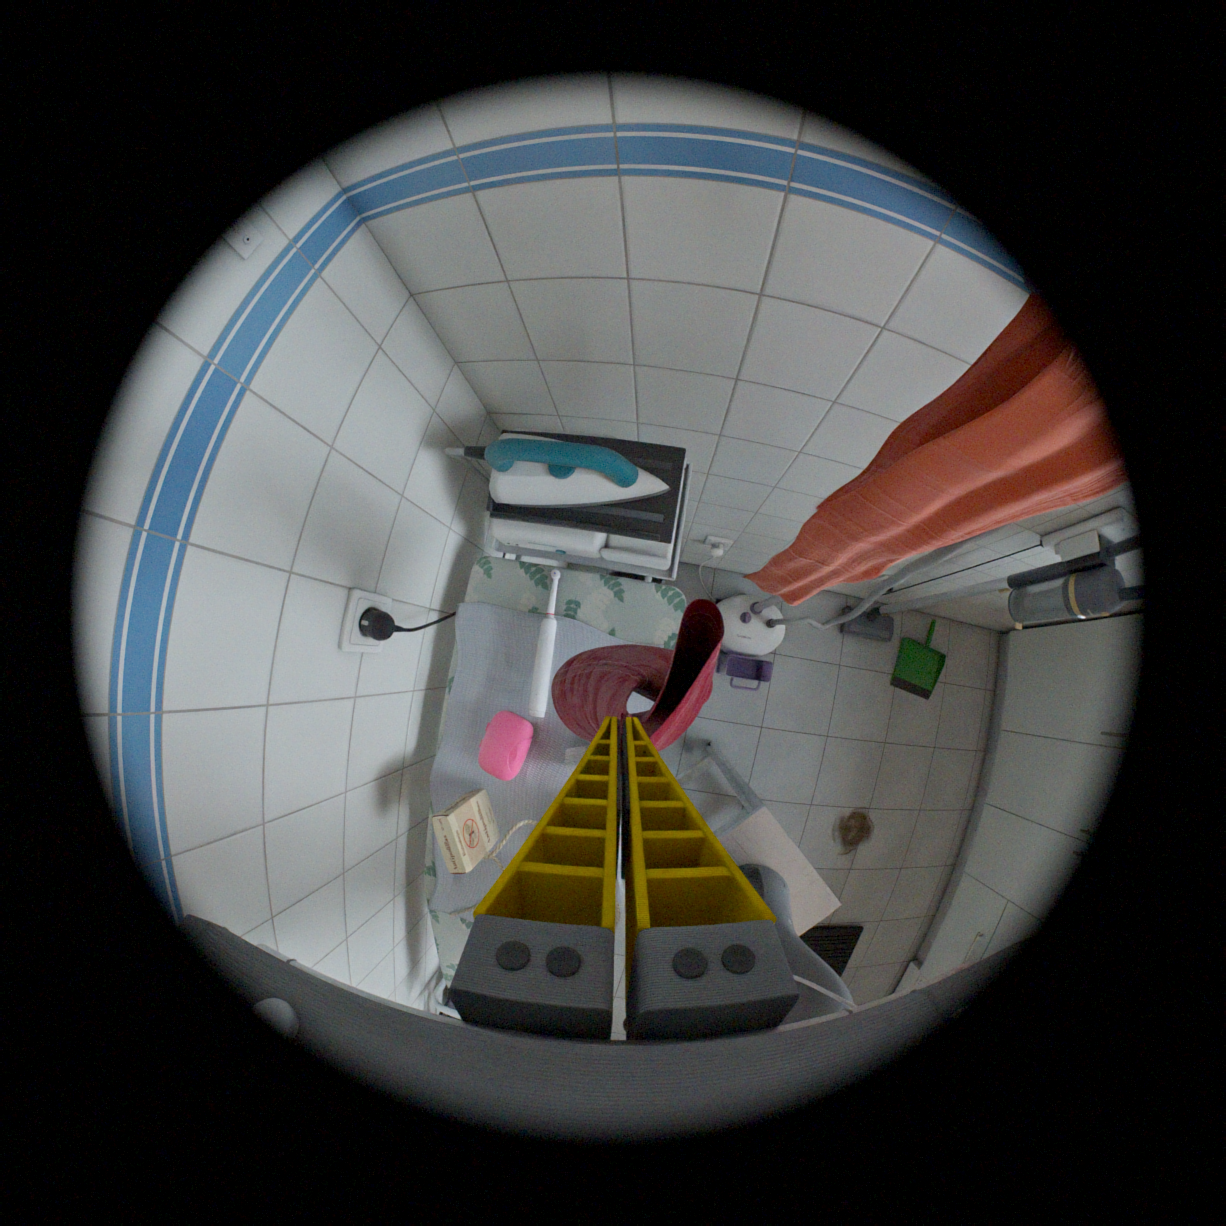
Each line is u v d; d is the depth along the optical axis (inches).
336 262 9.51
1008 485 6.97
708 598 57.53
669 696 10.05
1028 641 41.39
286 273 7.75
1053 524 17.81
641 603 23.47
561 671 13.98
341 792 16.80
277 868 11.70
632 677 8.98
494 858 21.73
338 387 12.55
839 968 44.09
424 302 14.98
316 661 14.78
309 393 11.20
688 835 2.41
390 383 15.57
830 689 53.49
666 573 24.60
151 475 6.00
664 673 10.38
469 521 27.43
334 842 15.97
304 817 13.91
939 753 49.28
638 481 19.24
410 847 24.20
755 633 48.91
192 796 8.02
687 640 9.01
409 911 23.76
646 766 3.64
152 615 6.80
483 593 24.65
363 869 18.39
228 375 7.53
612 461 16.71
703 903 2.02
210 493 8.30
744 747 53.83
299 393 10.74
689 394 20.36
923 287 8.66
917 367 12.60
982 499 8.05
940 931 39.19
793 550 17.82
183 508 7.40
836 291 10.70
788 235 9.04
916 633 52.78
